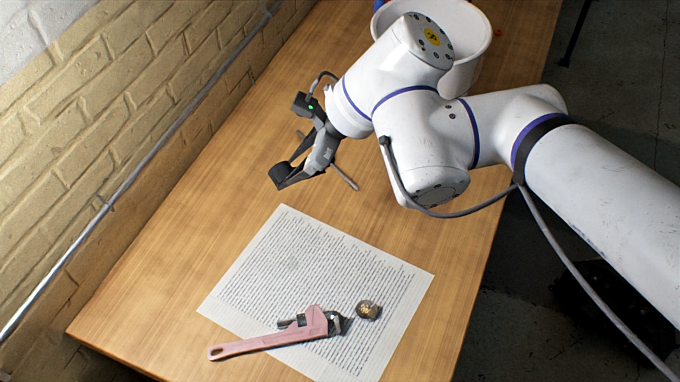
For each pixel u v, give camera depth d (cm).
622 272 49.8
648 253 45.8
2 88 78.2
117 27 96.4
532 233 225.1
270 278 113.8
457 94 126.3
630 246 47.7
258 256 117.2
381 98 72.1
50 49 84.2
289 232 120.8
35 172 88.9
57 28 84.2
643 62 290.8
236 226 122.2
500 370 190.3
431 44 71.1
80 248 105.3
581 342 195.7
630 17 316.1
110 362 127.3
